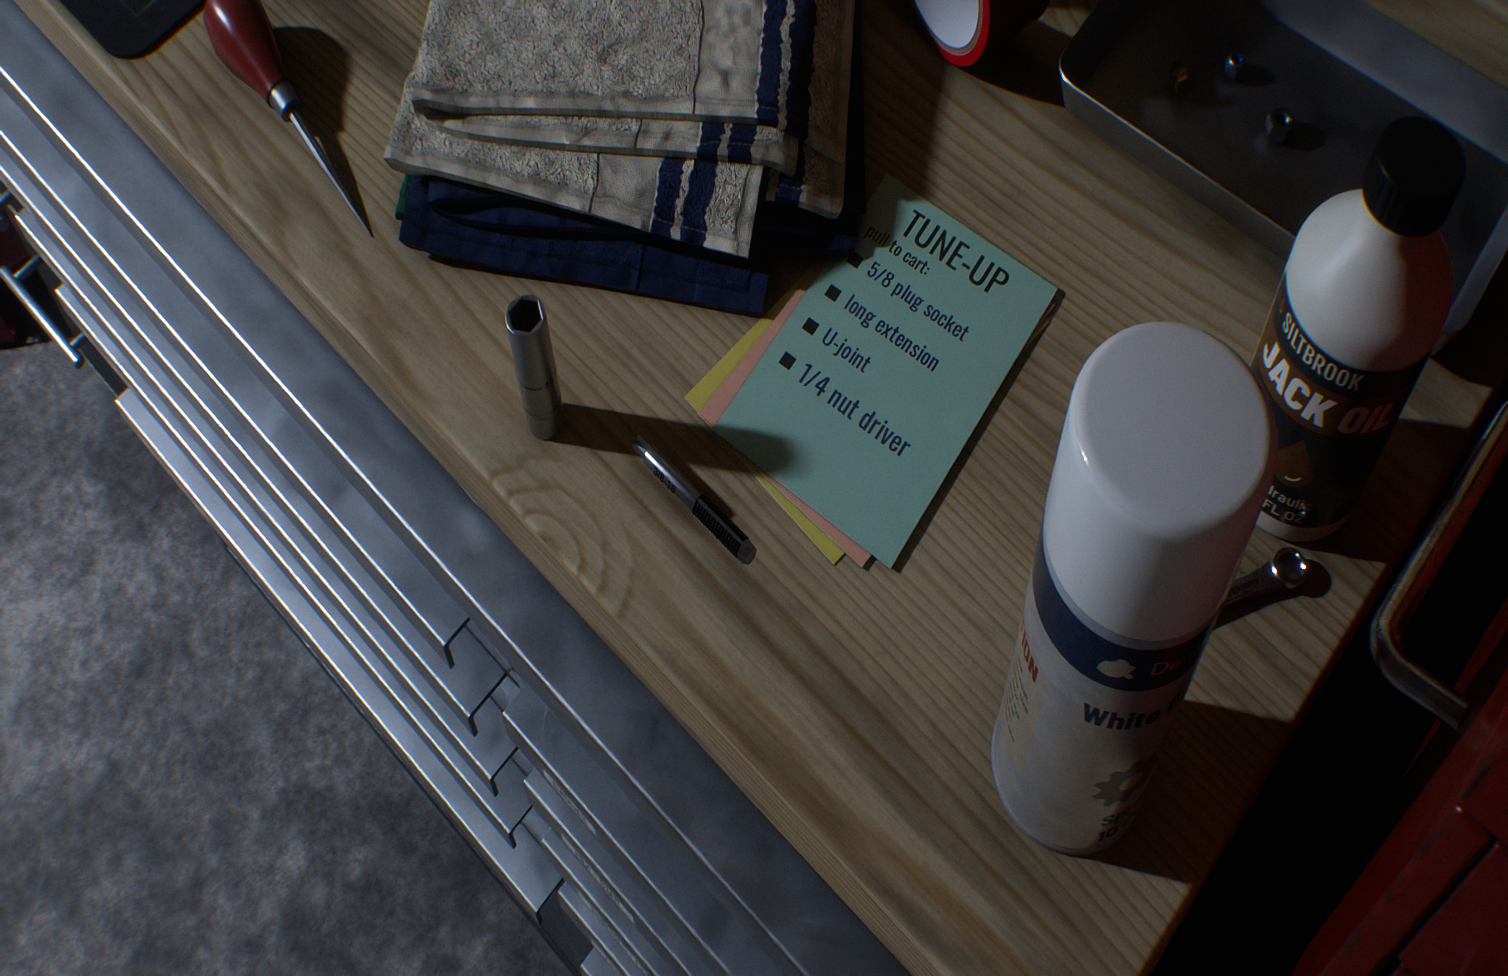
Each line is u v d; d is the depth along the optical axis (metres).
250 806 1.653
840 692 0.634
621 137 0.718
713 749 0.648
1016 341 0.703
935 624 0.646
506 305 0.726
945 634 0.644
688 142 0.715
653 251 0.724
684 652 0.644
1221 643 0.637
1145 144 0.718
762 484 0.678
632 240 0.726
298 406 0.803
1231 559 0.449
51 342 1.931
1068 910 0.591
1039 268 0.724
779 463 0.680
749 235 0.710
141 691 1.717
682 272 0.721
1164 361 0.454
